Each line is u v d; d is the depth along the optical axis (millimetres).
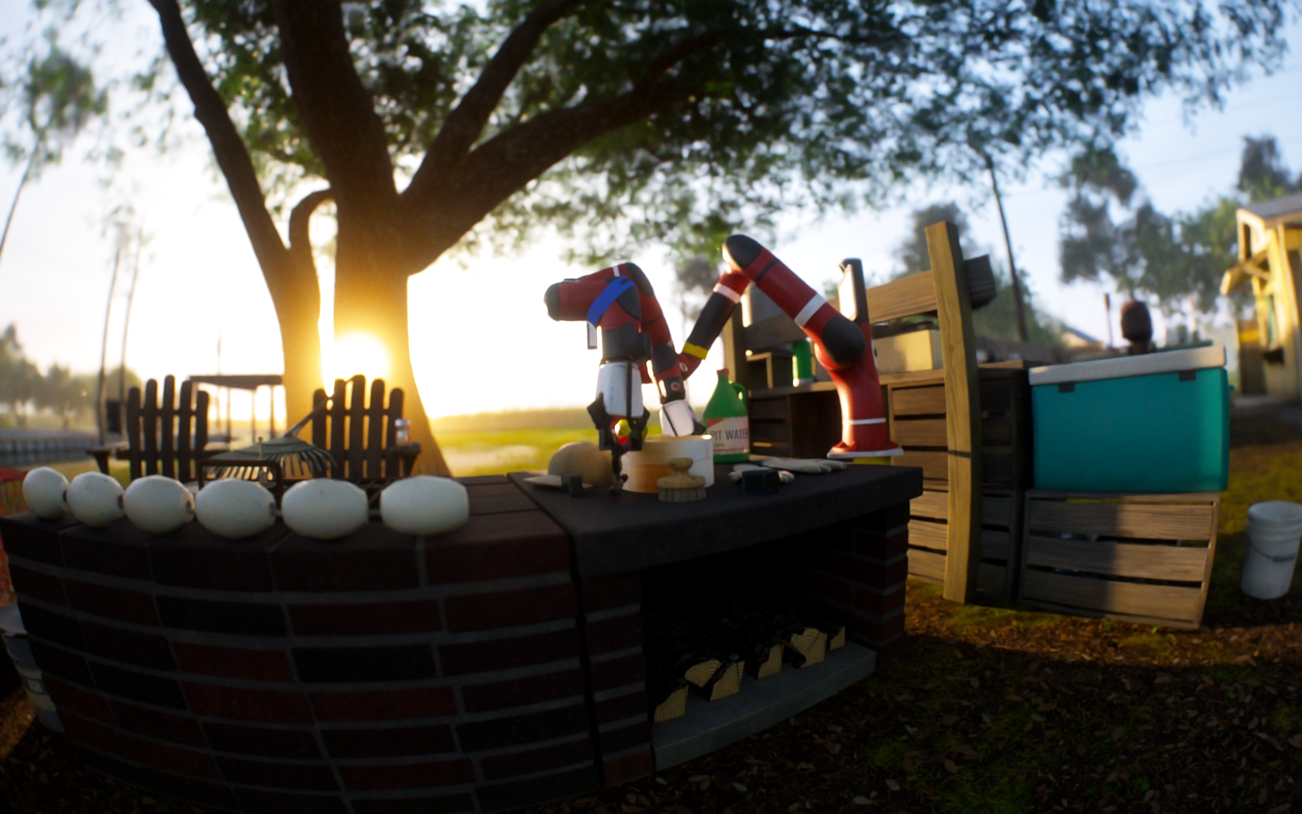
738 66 4333
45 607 190
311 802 379
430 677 519
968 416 1215
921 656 937
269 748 374
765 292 1270
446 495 590
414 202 3068
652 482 938
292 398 3375
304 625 450
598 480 1029
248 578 420
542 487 1043
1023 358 8658
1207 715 280
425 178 3148
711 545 709
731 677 836
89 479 316
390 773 459
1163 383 752
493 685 557
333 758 424
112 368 12712
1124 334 3124
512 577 594
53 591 212
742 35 3783
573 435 14133
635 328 923
